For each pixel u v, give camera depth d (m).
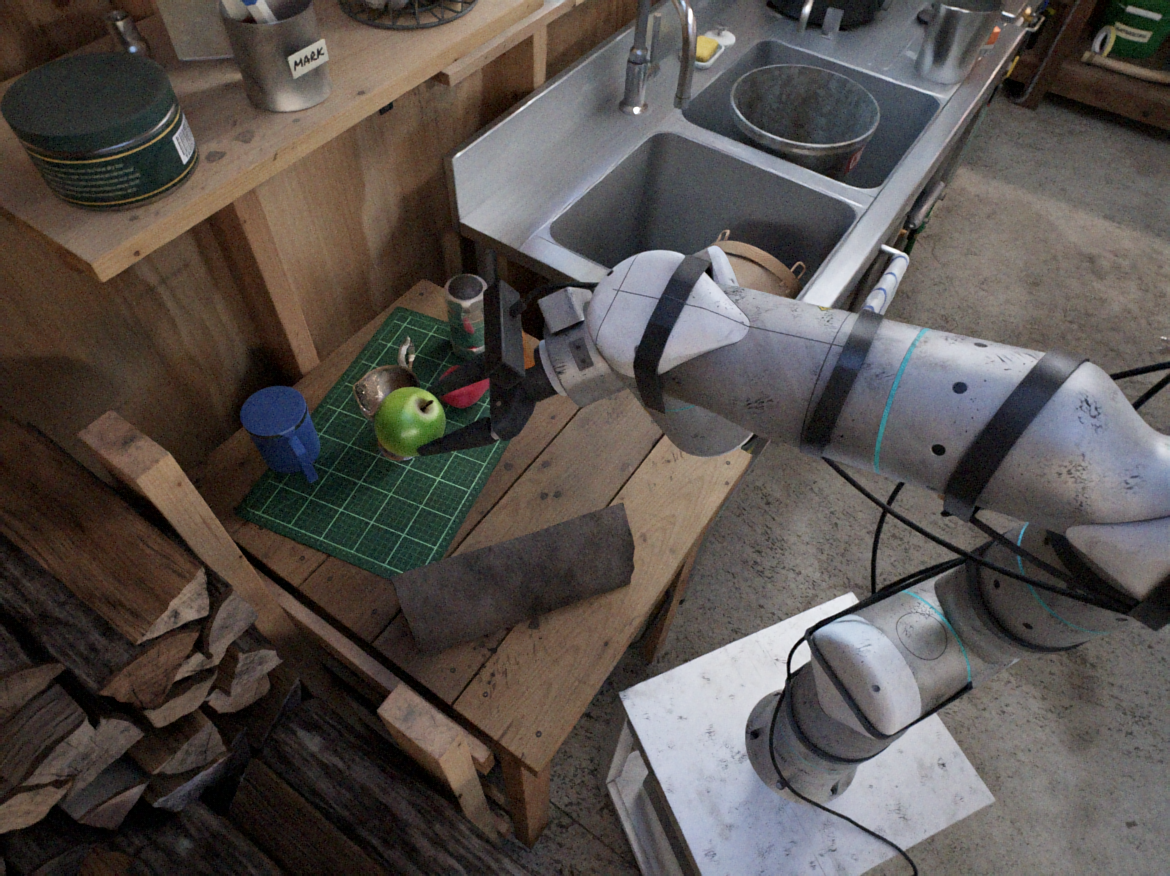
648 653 1.728
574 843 1.545
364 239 1.289
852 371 0.479
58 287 0.886
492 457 1.105
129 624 0.643
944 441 0.455
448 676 0.918
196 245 1.015
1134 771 1.661
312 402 1.158
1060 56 3.051
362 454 1.101
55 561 0.676
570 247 1.411
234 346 1.160
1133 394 2.307
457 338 1.180
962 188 2.897
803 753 0.932
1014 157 3.030
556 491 1.077
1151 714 1.735
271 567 0.995
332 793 0.832
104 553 0.674
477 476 1.085
